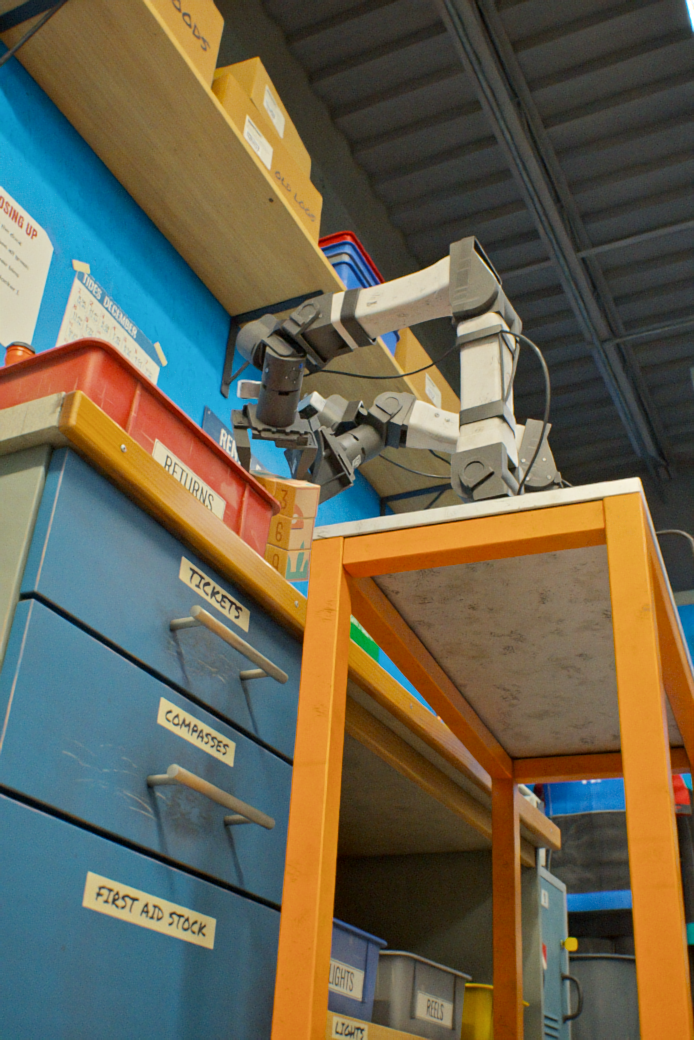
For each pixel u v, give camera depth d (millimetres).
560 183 3593
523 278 4000
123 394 1056
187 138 2065
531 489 1635
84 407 910
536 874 1950
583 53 3209
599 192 3621
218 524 1076
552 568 1097
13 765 784
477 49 2846
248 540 1216
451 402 3030
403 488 3096
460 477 1189
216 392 2381
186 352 2295
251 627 1138
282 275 2376
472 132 3490
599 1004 2451
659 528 4863
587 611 1176
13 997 739
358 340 1461
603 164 3565
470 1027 1618
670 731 1478
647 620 900
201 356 2350
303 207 2331
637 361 4421
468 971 1919
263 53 3044
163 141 2074
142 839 904
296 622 1193
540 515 994
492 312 1298
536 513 997
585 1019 2448
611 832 3478
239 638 1026
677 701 1299
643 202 3673
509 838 1553
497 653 1287
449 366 4115
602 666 1301
